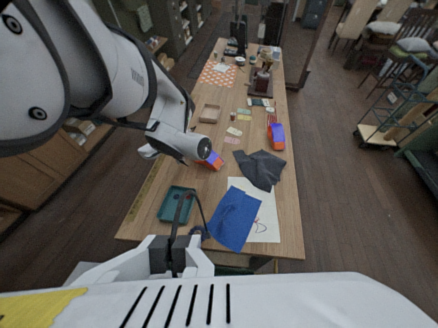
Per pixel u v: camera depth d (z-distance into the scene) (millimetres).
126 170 1775
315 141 2382
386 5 3718
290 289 58
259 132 936
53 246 1321
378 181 2060
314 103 2989
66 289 55
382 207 1844
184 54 3567
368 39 3769
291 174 784
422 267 1520
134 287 55
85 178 1672
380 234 1656
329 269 1420
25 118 90
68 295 52
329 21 6287
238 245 575
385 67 3780
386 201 1896
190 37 3855
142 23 2539
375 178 2084
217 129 914
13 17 79
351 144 2425
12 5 83
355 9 3746
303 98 3052
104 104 189
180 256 93
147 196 645
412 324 51
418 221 1788
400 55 2713
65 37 150
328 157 2218
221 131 908
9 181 1231
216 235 586
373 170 2162
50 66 97
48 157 1418
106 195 1592
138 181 1714
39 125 97
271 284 60
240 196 679
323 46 4771
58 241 1342
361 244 1576
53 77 99
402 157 2361
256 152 840
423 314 55
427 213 1858
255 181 729
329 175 2035
